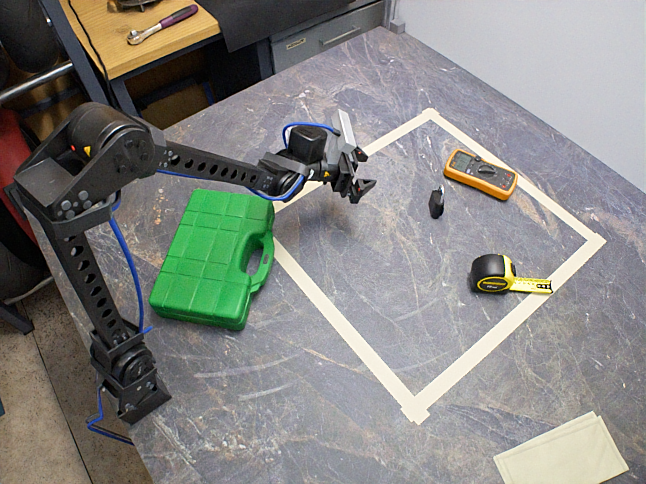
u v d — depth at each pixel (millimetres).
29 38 964
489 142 1167
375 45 1418
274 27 1411
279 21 1411
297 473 739
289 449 761
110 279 954
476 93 1280
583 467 727
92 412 1521
